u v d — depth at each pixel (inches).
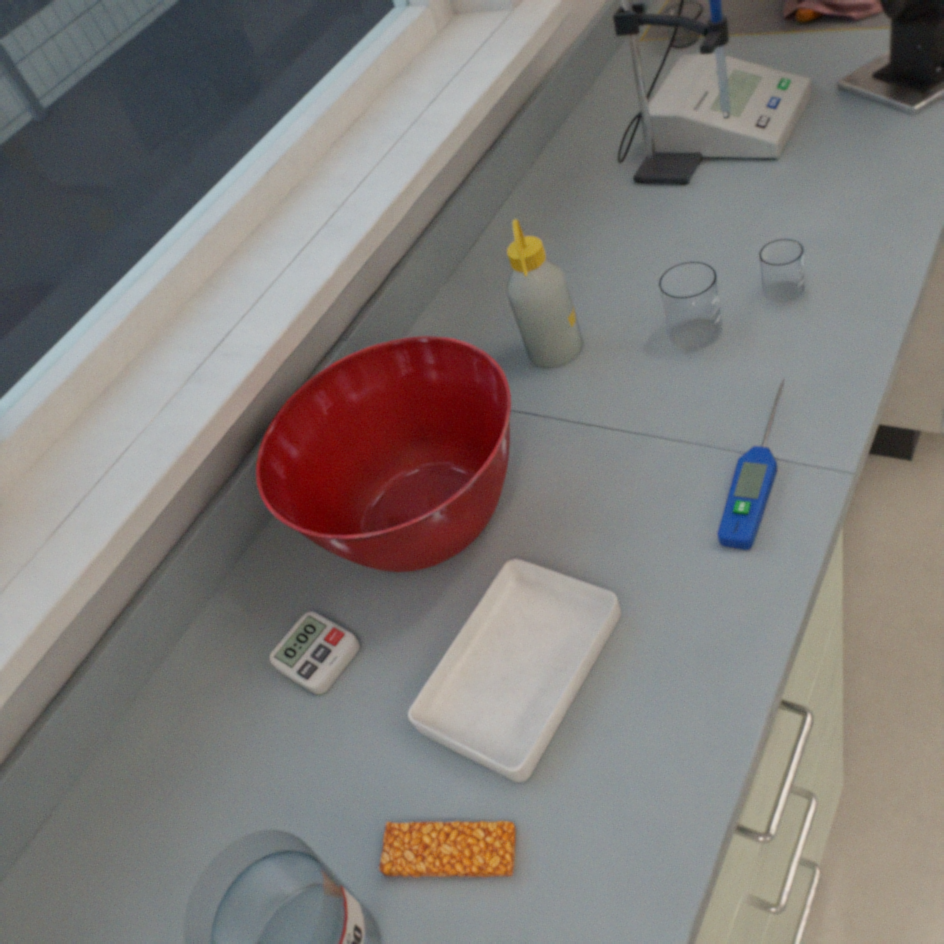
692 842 29.89
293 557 43.37
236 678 39.71
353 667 38.28
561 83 60.87
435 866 31.28
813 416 39.73
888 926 57.59
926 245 44.46
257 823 34.93
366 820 33.71
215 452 42.75
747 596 35.07
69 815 37.66
